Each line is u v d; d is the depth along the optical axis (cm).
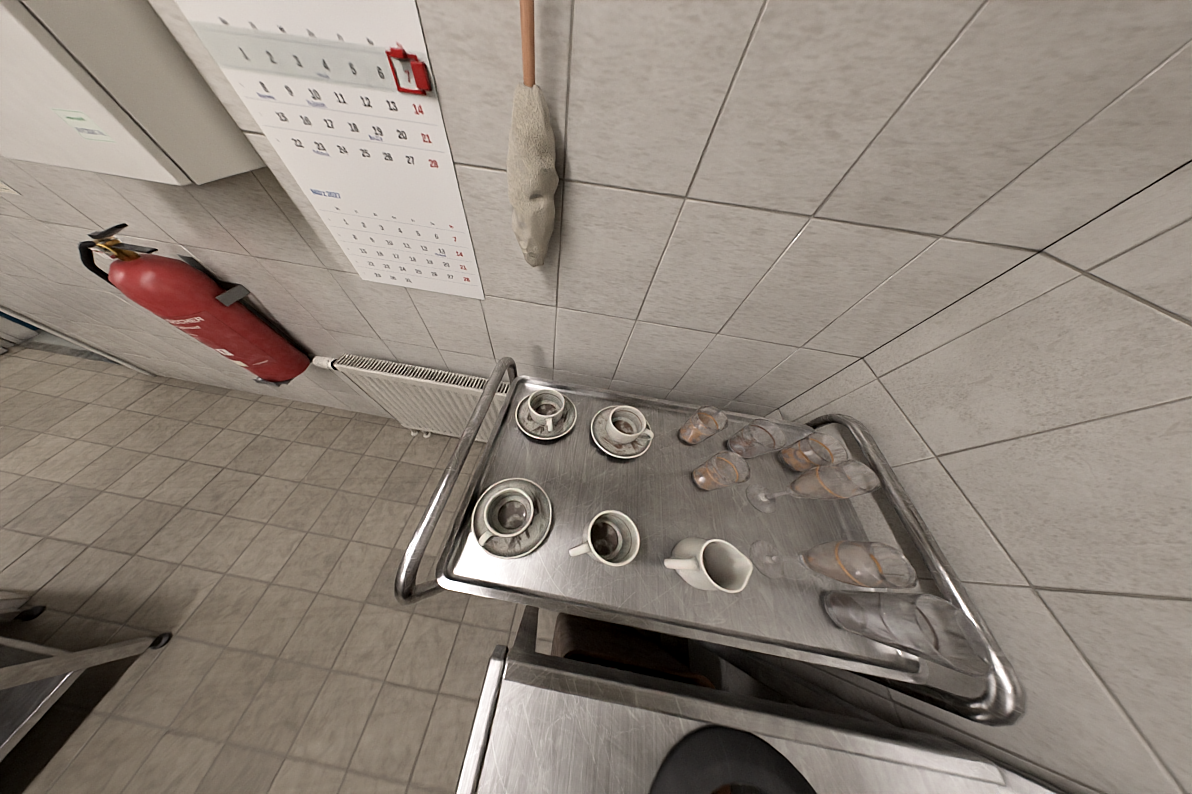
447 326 73.7
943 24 24.9
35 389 142.2
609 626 91.8
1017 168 31.7
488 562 41.7
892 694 43.7
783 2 25.3
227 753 77.9
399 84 34.2
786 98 30.2
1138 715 26.3
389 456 135.9
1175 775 24.4
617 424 57.2
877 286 46.0
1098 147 29.5
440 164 40.9
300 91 36.4
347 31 31.1
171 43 34.0
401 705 86.2
